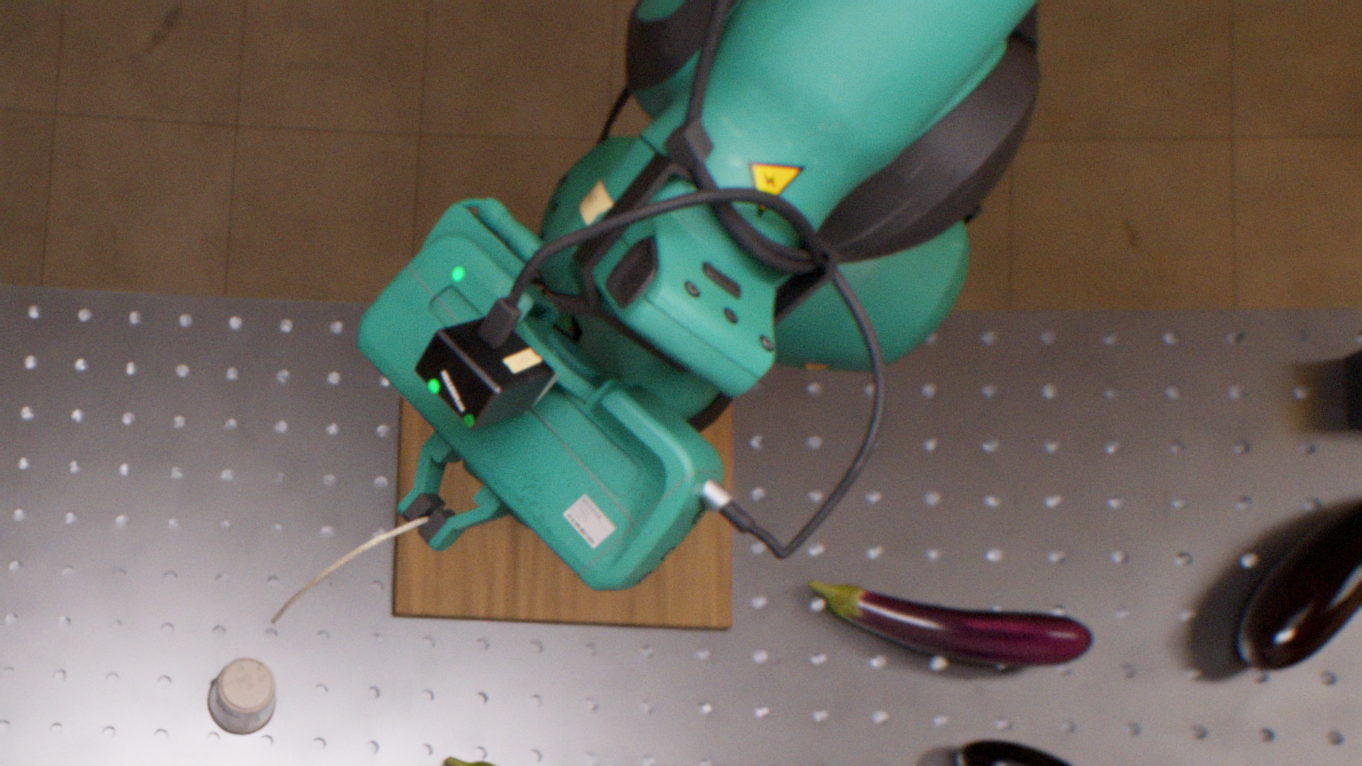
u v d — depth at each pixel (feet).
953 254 2.499
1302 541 3.633
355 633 3.703
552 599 3.673
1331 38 6.681
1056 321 3.861
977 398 3.821
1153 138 6.603
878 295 2.506
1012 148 1.875
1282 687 3.660
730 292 1.659
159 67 6.735
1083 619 3.698
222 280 6.522
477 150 6.641
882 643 3.689
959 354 3.846
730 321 1.621
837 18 1.550
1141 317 3.860
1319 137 6.590
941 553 3.738
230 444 3.814
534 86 6.701
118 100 6.703
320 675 3.680
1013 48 1.867
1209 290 6.458
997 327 3.860
